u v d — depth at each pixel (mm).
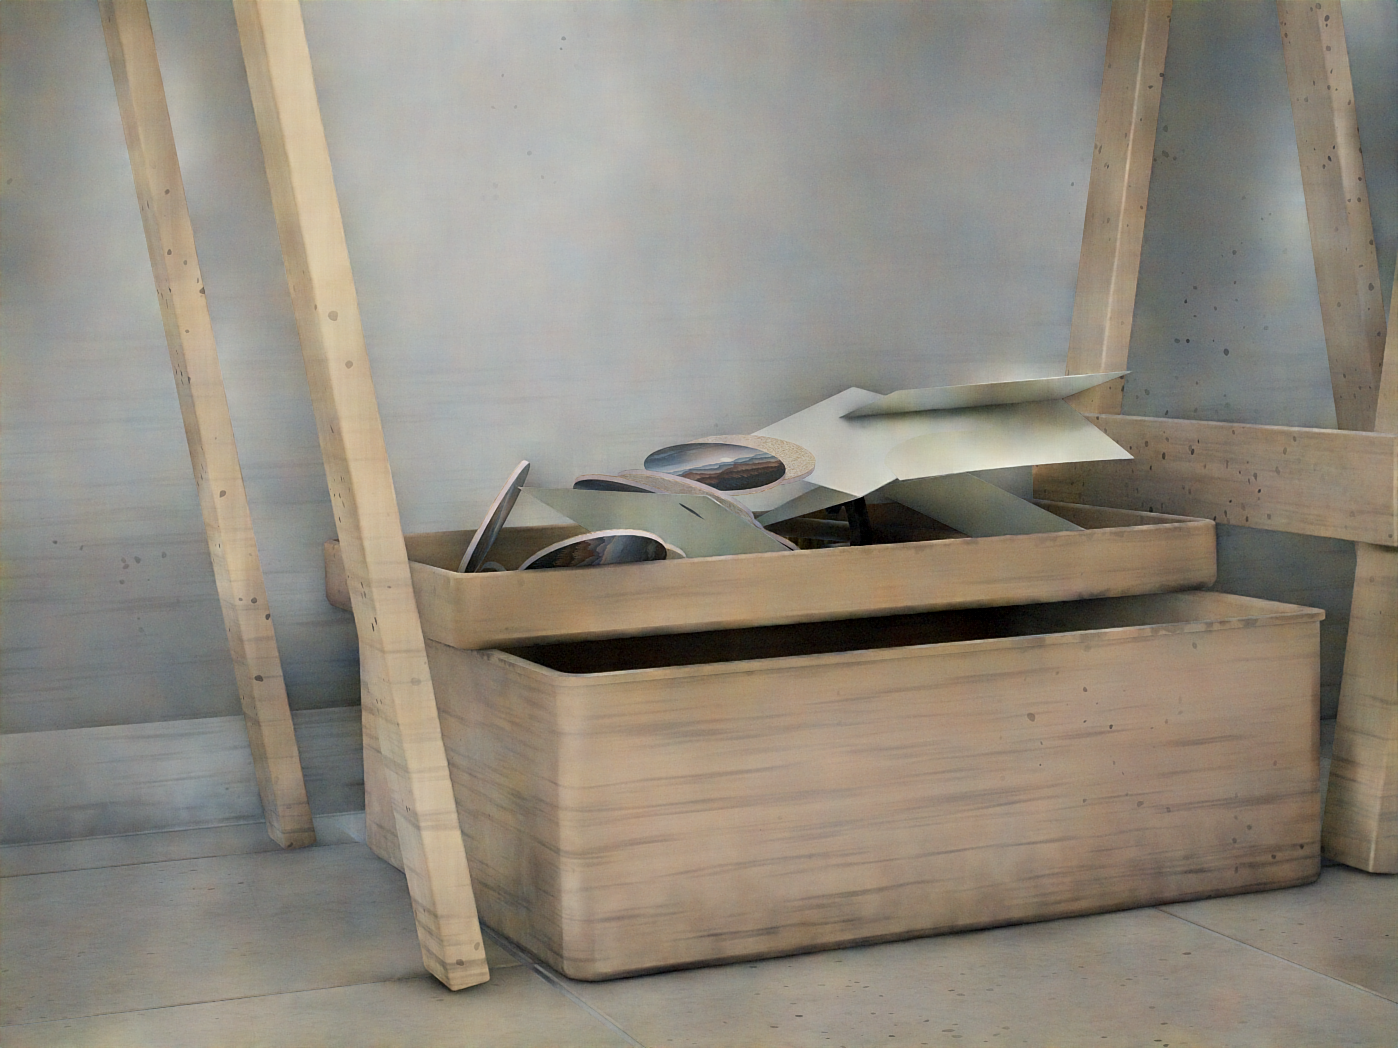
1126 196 1778
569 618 1382
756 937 1312
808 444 1582
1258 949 1317
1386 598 1465
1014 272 1869
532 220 1739
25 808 1647
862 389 1672
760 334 1803
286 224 1239
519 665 1310
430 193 1713
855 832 1330
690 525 1522
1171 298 1916
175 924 1428
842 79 1811
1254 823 1425
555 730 1277
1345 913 1382
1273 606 1468
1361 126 1965
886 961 1311
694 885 1297
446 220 1718
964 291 1856
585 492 1521
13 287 1622
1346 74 1834
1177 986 1249
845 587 1447
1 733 1638
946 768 1348
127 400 1652
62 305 1634
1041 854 1373
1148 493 1681
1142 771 1394
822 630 1707
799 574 1435
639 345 1772
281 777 1597
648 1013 1227
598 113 1750
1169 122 1906
